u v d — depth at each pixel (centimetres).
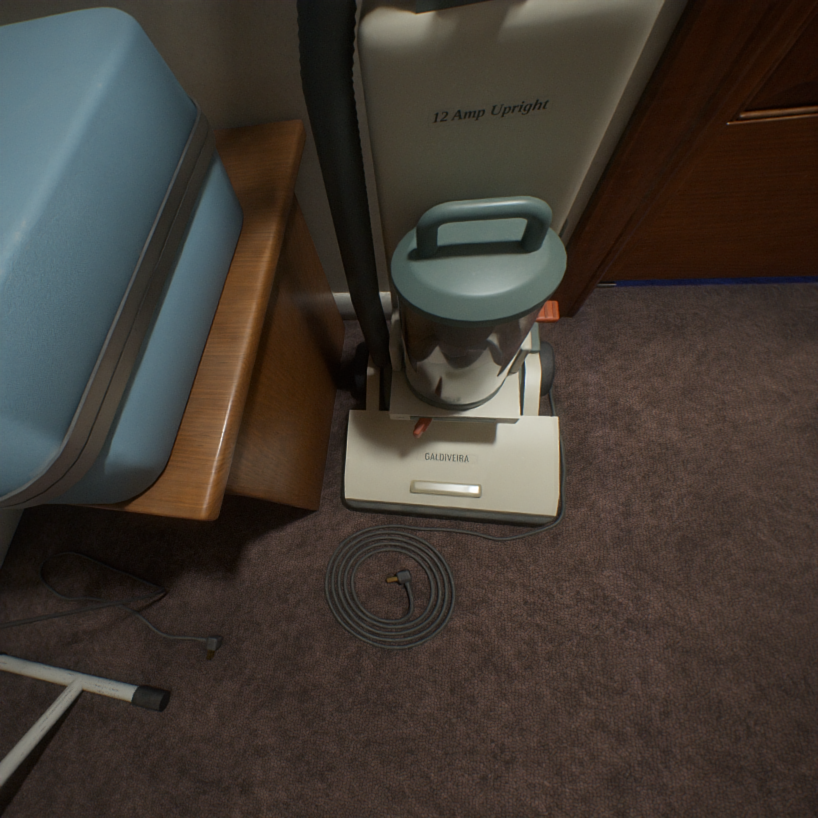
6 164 21.4
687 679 54.0
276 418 49.4
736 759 50.3
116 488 27.7
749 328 69.0
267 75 41.4
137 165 25.4
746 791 49.1
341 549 69.1
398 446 65.0
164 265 27.8
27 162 21.1
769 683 52.2
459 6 22.6
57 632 73.8
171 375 30.6
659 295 74.3
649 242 64.7
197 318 33.3
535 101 26.5
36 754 66.9
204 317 34.4
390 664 61.5
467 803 53.9
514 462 60.9
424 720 58.1
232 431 32.8
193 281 32.1
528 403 61.6
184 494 30.7
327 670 62.9
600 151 45.1
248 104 44.5
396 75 25.9
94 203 22.7
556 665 57.4
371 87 27.0
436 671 60.0
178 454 32.1
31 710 69.6
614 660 56.3
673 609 57.0
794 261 65.1
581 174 31.6
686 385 67.6
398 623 63.3
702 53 34.1
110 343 23.8
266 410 46.2
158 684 67.1
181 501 30.5
